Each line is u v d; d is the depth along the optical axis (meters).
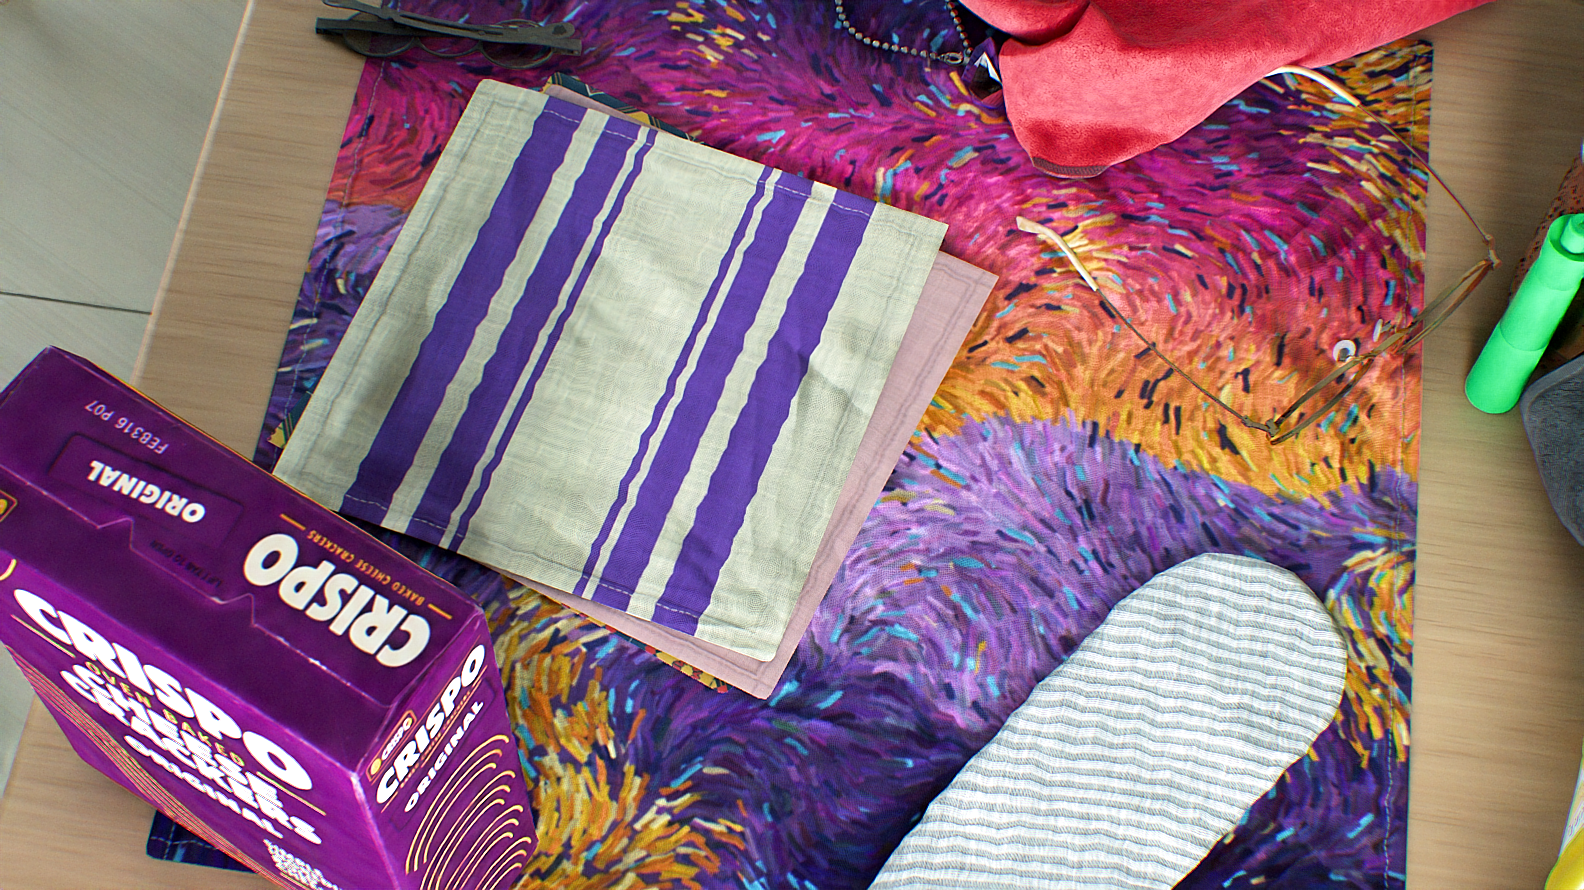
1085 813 0.894
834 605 0.935
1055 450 0.967
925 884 0.880
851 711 0.915
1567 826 0.868
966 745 0.910
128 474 0.717
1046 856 0.886
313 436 0.960
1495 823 0.901
